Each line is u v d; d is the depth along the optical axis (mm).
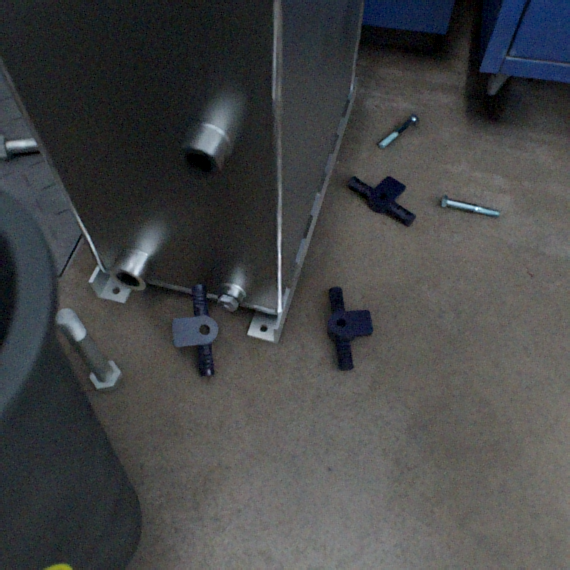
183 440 538
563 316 599
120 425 548
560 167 712
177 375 574
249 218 459
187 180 441
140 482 518
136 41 341
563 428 535
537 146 732
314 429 541
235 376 572
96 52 358
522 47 589
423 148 736
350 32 612
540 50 587
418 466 520
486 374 566
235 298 559
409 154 731
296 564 479
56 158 467
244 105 359
